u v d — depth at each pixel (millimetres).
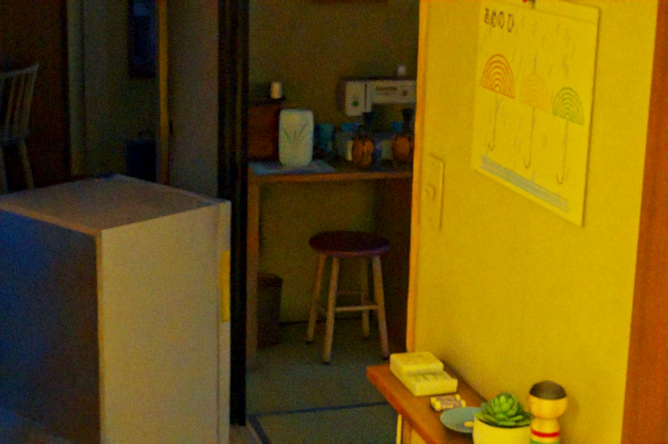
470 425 1995
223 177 4104
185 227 3525
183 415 3650
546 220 1877
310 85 5094
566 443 1851
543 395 1741
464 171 2157
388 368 2240
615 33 1663
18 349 3633
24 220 3512
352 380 4706
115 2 7239
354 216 5281
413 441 2457
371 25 5106
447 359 2271
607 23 1681
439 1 2225
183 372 3619
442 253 2269
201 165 4359
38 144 7392
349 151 4812
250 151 4864
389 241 4899
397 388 2153
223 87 4034
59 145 7427
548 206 1857
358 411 4434
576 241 1792
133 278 3416
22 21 7204
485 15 2036
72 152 7462
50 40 7272
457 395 2092
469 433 1948
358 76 5142
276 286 4972
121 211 3496
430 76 2282
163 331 3532
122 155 7458
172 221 3484
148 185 3797
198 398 3683
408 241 4935
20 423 3686
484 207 2086
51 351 3534
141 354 3486
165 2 4824
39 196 3634
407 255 4953
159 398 3567
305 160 4710
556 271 1854
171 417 3615
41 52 7274
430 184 2286
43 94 7332
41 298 3522
